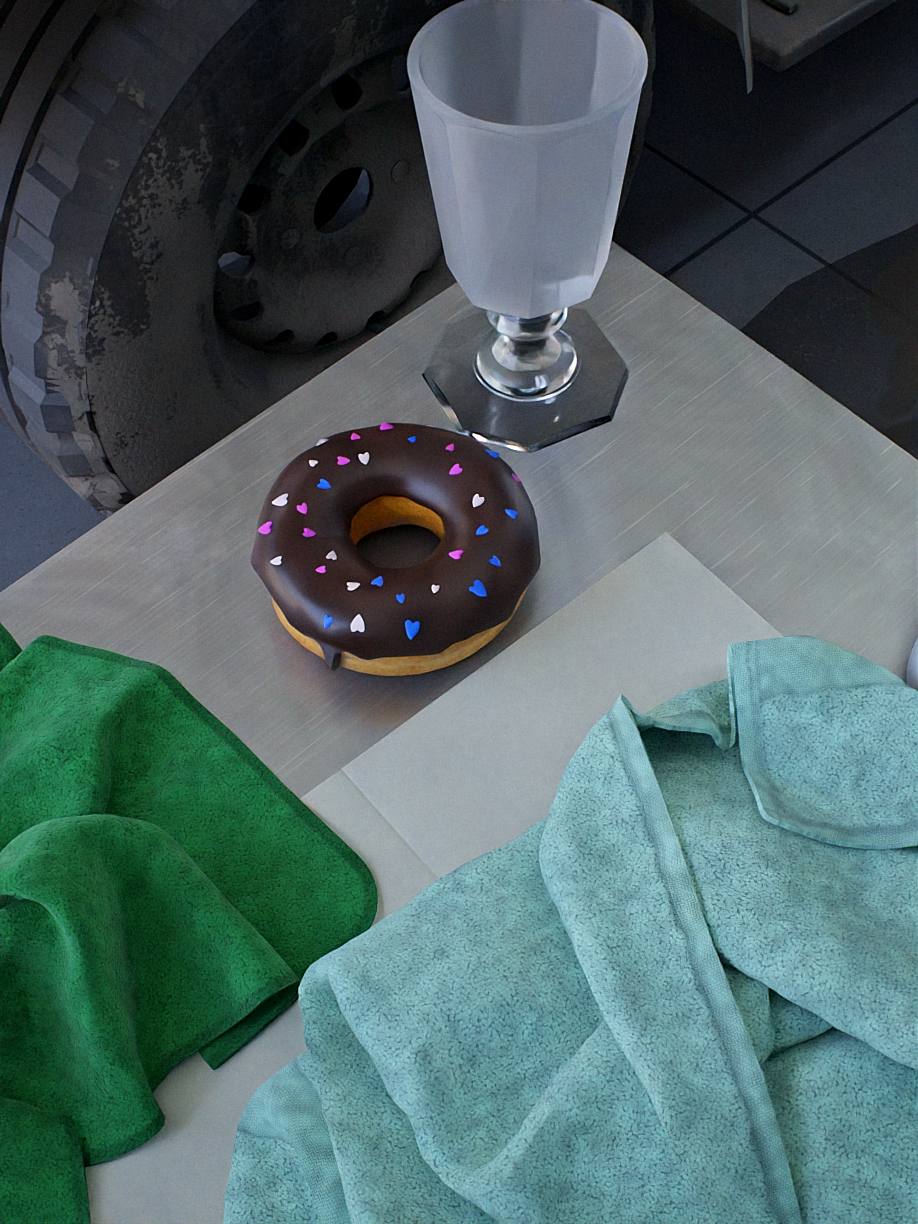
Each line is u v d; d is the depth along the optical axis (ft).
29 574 1.759
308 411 1.879
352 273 3.816
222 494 1.812
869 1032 1.301
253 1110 1.371
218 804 1.574
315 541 1.624
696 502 1.778
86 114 2.747
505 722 1.625
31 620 1.723
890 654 1.652
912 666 1.599
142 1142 1.368
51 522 4.353
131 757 1.605
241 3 2.728
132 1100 1.369
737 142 5.160
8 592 1.746
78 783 1.537
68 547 1.778
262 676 1.669
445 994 1.365
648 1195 1.283
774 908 1.374
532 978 1.381
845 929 1.361
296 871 1.531
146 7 2.724
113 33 2.725
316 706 1.646
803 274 4.789
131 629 1.710
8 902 1.423
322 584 1.588
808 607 1.691
